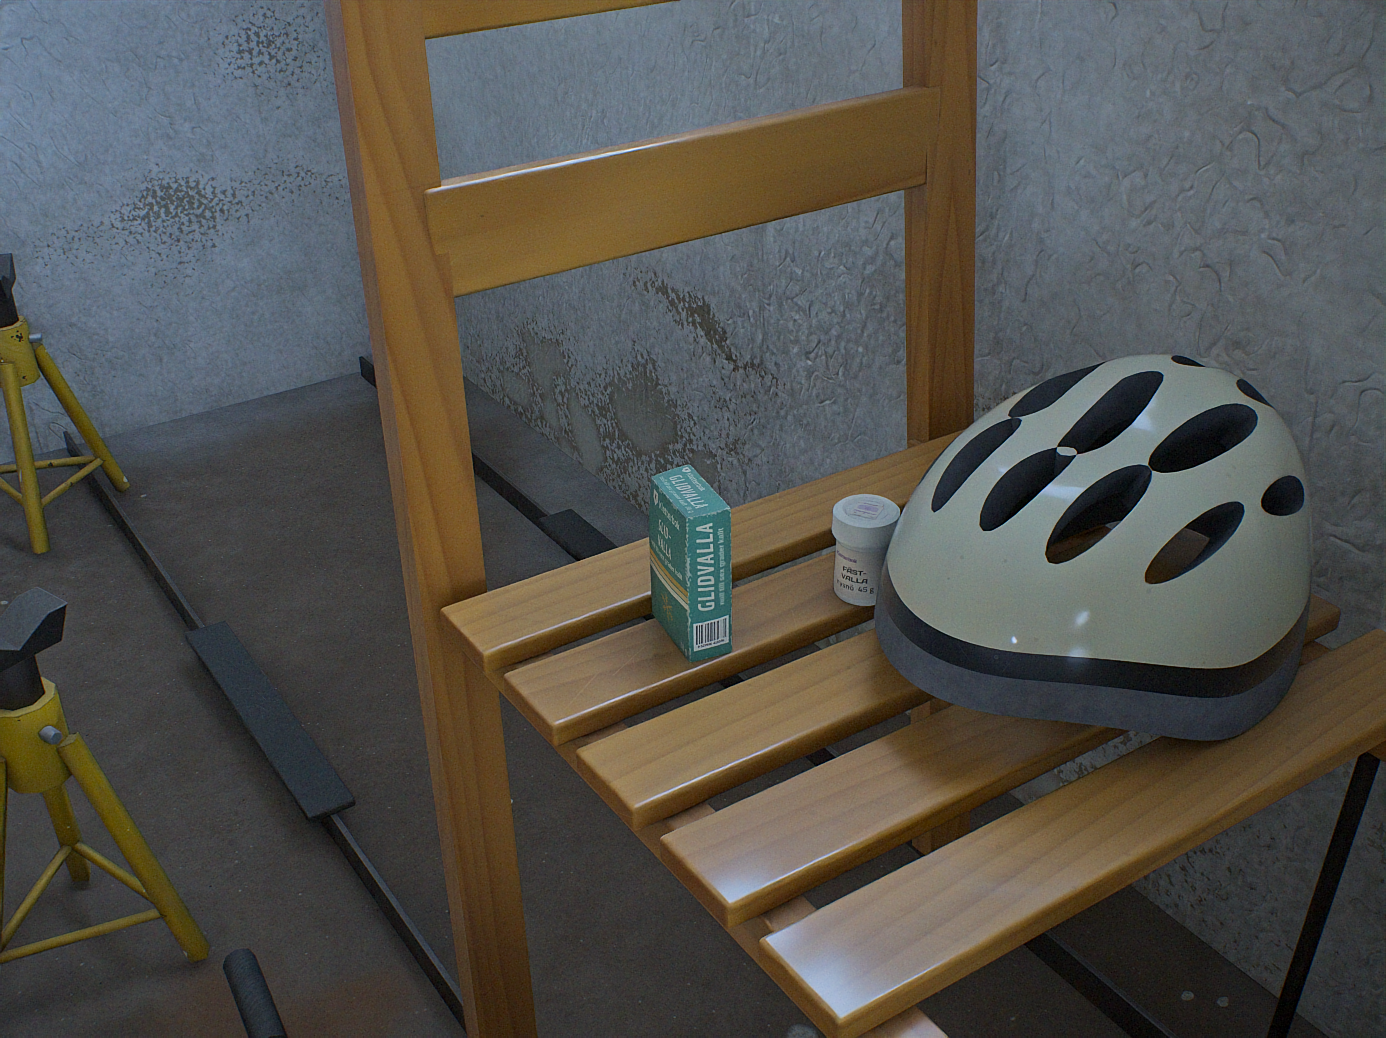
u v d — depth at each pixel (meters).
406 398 0.814
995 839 0.680
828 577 0.870
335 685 1.458
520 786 1.325
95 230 1.814
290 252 1.957
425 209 0.783
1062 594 0.690
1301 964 0.904
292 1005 1.117
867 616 0.852
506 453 1.864
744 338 1.451
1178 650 0.701
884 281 1.250
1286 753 0.728
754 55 1.310
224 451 1.882
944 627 0.710
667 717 0.761
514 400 1.945
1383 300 0.875
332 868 1.241
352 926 1.185
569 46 1.571
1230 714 0.727
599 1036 1.087
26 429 1.635
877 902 0.648
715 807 1.297
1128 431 0.740
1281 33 0.880
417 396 0.817
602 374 1.719
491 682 0.908
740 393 1.485
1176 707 0.711
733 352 1.475
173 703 1.438
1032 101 1.057
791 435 1.431
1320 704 0.760
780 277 1.372
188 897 1.215
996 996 1.112
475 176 0.797
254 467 1.844
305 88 1.883
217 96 1.829
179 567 1.649
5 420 1.847
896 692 0.775
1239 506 0.720
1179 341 1.009
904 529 0.755
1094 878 0.658
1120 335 1.051
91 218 1.806
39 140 1.741
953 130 0.956
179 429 1.937
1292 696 0.766
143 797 1.322
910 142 0.940
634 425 1.690
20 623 1.027
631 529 1.701
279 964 1.152
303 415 1.965
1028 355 1.133
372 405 1.987
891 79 1.172
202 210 1.874
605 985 1.128
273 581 1.621
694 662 0.801
